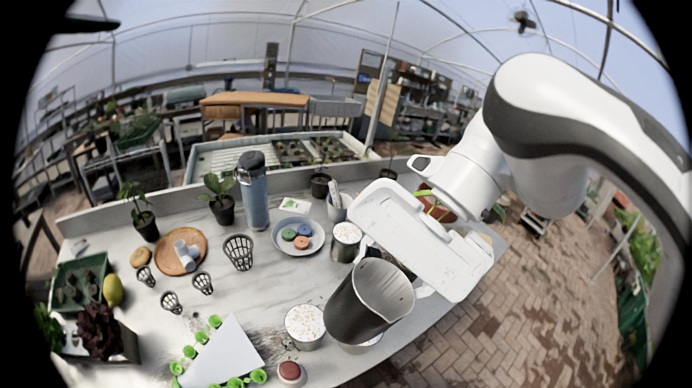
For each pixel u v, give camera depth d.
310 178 0.810
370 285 0.302
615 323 0.865
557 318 1.245
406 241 0.249
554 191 0.122
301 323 0.349
